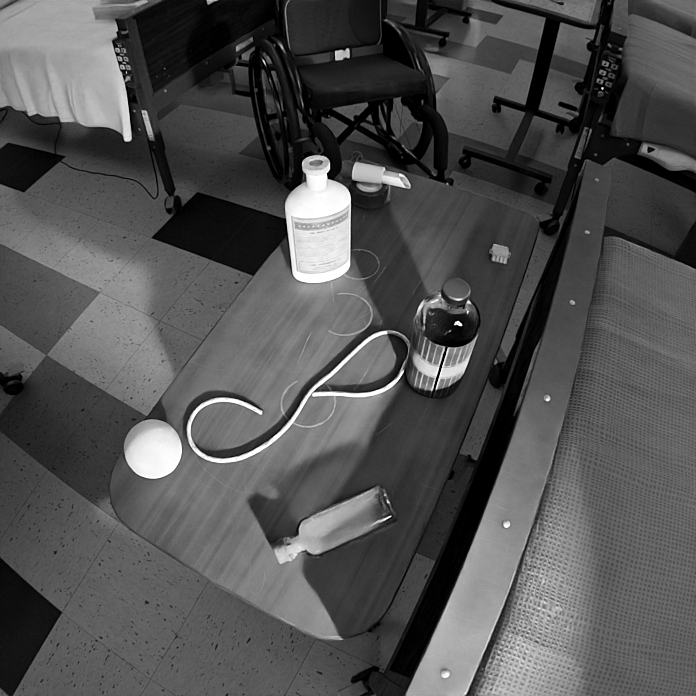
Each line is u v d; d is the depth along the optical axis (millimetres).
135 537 1216
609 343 741
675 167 1376
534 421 537
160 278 1720
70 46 1436
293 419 620
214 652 1061
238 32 1748
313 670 1044
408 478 582
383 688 565
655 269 838
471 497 752
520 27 3216
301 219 642
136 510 554
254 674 1035
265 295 736
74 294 1686
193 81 1658
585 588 538
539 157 2163
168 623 1094
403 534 545
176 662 1040
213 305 1649
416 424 622
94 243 1834
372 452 601
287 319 711
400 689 428
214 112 2372
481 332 700
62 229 1891
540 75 2084
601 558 557
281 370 665
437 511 1270
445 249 791
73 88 1565
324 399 641
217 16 1596
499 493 492
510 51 2902
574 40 3154
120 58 1335
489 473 655
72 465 1322
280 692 1012
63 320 1619
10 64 1591
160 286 1699
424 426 620
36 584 1120
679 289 813
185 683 1012
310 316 714
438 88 2519
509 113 2390
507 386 919
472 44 2933
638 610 516
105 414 1418
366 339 686
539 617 521
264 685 1020
